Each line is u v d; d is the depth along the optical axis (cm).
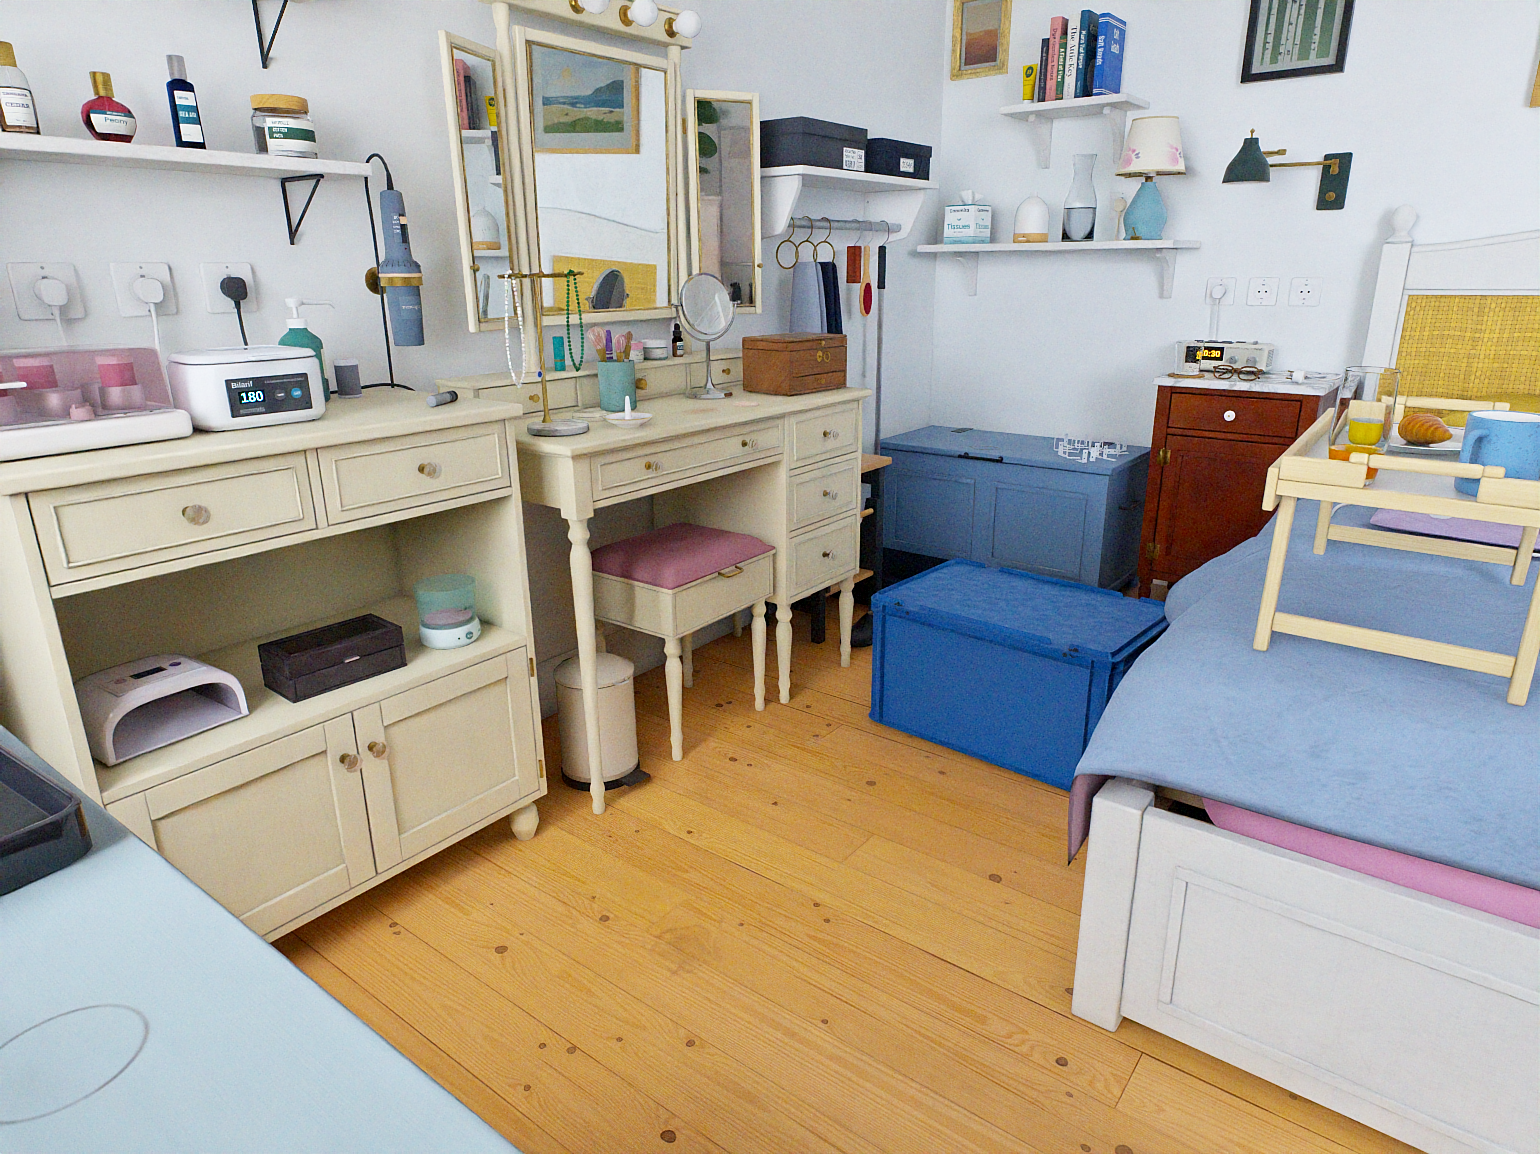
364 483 144.0
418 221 188.6
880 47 301.2
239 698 142.3
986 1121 124.5
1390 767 109.0
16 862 45.7
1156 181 301.3
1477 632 132.0
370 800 154.4
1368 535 158.5
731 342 269.4
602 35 215.8
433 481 153.3
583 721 198.1
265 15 160.7
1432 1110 114.9
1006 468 304.4
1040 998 145.1
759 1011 142.9
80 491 115.4
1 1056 36.3
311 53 167.5
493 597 177.3
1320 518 161.5
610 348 217.8
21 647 122.5
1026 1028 139.4
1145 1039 137.4
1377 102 263.3
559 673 199.8
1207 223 295.5
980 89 327.4
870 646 278.5
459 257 197.1
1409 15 254.9
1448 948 109.4
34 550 112.7
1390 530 183.3
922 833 187.1
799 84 273.1
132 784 125.7
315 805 147.7
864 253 291.6
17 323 141.7
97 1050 36.5
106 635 155.4
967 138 334.2
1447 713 111.4
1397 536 156.1
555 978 149.9
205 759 132.6
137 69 148.0
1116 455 301.5
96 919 43.8
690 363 236.6
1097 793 131.9
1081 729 195.8
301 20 165.3
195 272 159.1
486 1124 33.2
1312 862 117.3
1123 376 321.9
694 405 216.3
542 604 231.2
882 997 145.5
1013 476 303.7
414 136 184.9
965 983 148.2
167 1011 38.4
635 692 249.8
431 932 160.5
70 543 115.5
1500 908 109.3
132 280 151.4
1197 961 128.4
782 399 224.8
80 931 43.0
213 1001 38.8
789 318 288.6
